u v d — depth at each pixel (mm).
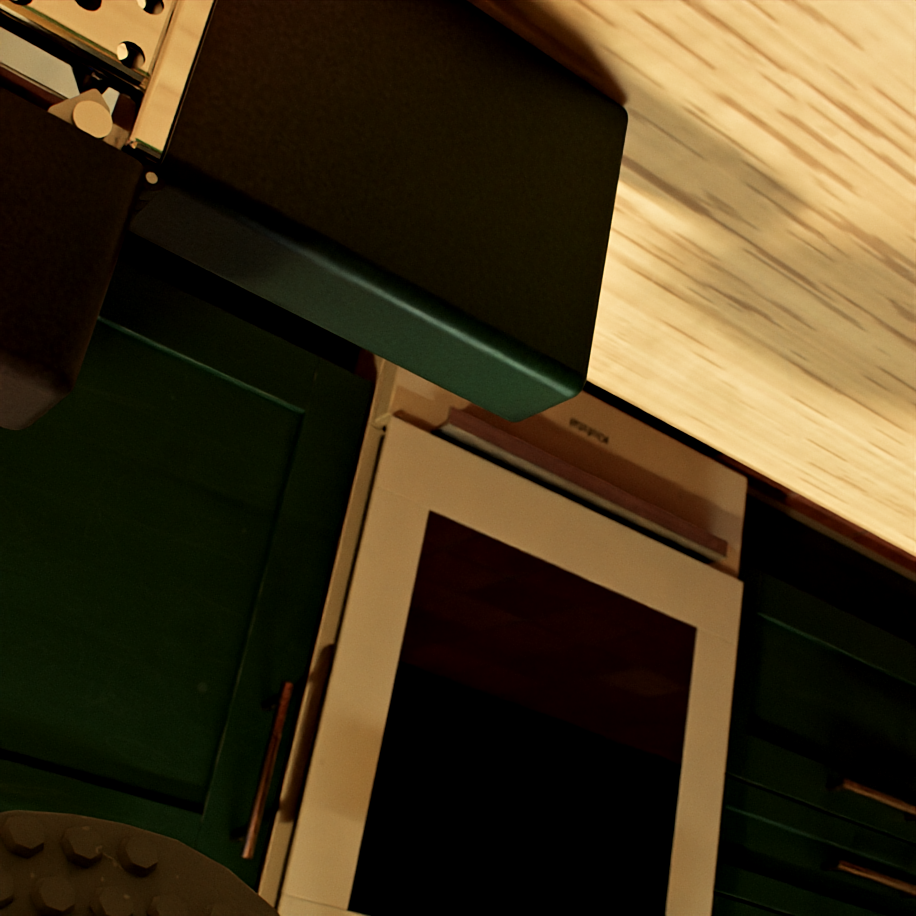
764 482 1904
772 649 1786
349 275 95
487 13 110
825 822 1754
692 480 1719
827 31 105
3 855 87
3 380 79
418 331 100
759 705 1746
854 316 140
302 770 1335
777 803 1711
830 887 1741
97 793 1207
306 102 95
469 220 102
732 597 1695
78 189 83
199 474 1352
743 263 135
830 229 128
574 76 113
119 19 90
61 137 83
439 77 104
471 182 103
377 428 1491
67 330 80
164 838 97
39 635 1218
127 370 1333
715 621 1667
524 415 110
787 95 113
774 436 167
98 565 1267
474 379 106
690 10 106
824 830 1749
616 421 1664
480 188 103
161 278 1446
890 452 166
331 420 1452
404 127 100
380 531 1406
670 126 119
